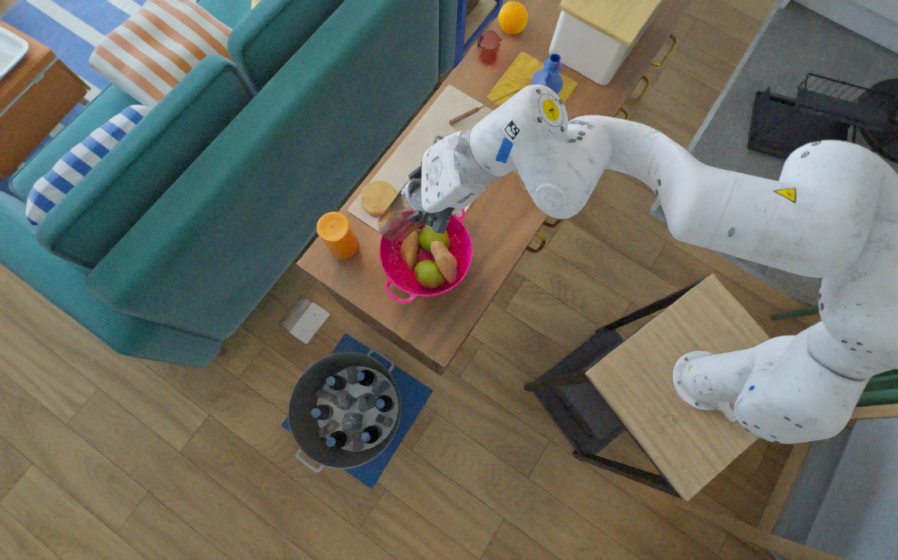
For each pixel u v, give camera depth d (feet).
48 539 5.243
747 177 1.547
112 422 5.587
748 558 5.355
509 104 1.714
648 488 5.529
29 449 5.487
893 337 1.490
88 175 3.561
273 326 5.936
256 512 5.364
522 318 6.038
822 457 4.172
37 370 5.727
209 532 5.299
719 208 1.527
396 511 5.401
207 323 4.758
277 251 5.110
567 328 6.017
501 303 6.084
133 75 4.635
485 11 6.880
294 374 5.785
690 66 7.139
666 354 3.350
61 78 5.828
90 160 3.805
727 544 5.389
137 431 5.567
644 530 5.408
